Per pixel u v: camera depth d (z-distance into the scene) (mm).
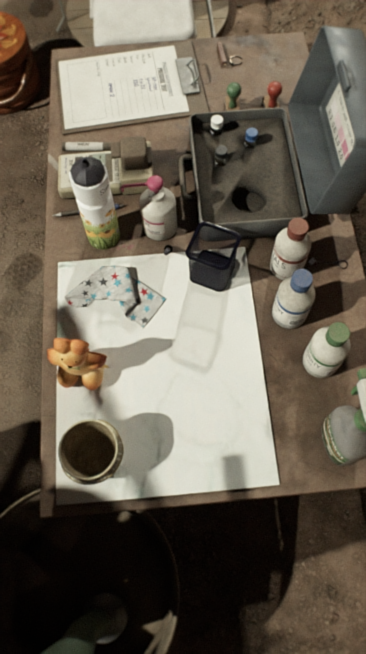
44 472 876
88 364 870
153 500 858
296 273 856
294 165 1057
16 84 2070
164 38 1305
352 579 1489
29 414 1681
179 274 1014
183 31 1307
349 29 923
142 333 968
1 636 1294
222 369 940
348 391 926
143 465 876
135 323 975
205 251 1028
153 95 1189
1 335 1788
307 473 873
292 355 953
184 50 1246
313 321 978
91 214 931
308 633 1437
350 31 921
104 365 899
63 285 1007
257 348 955
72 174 863
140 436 895
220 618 1453
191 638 1434
